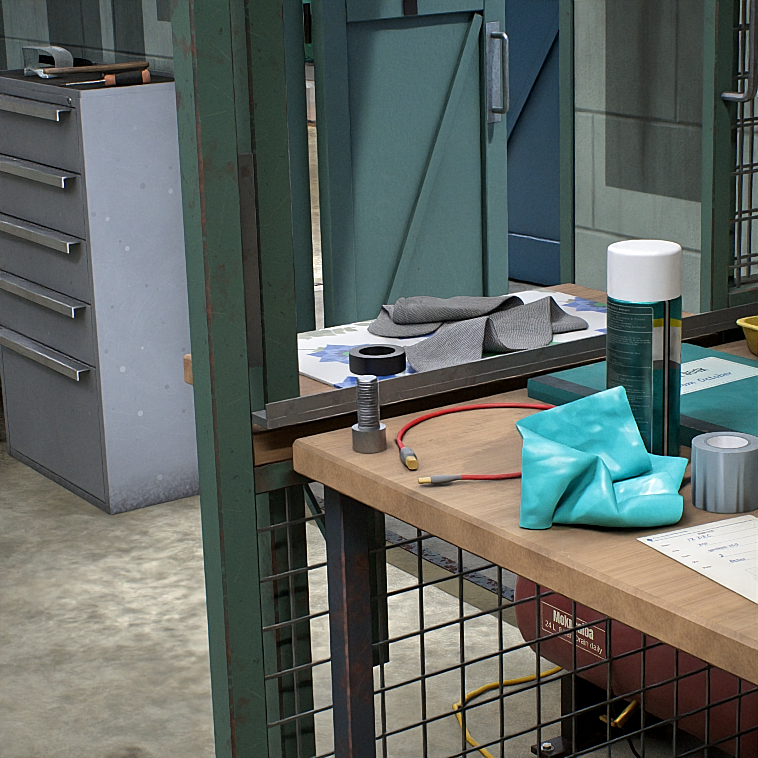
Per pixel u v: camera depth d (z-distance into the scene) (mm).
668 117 2887
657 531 1384
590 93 3034
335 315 4242
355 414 1723
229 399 1636
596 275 3102
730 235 1955
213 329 1612
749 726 2533
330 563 1663
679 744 2991
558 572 1342
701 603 1245
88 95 3938
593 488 1383
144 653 3417
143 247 4087
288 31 4073
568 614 2837
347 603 1657
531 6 6149
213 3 1547
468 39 4348
